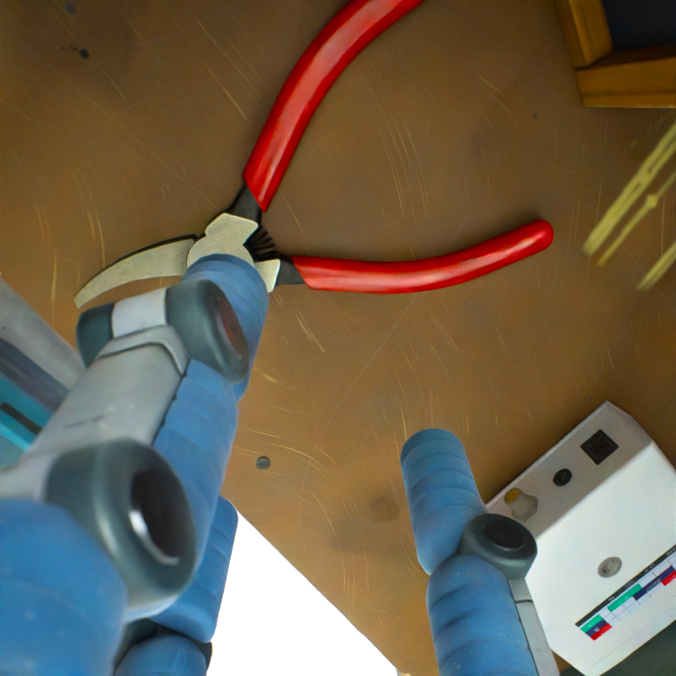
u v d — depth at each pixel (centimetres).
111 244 25.8
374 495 35.4
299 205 26.8
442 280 28.6
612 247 31.3
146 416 6.5
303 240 27.5
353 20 22.9
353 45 23.3
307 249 27.8
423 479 13.4
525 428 35.6
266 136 24.1
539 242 28.8
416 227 28.5
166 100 23.8
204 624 12.6
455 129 26.8
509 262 29.1
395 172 27.1
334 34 23.0
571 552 34.0
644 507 33.7
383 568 38.3
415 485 13.5
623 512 33.4
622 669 49.1
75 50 22.4
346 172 26.6
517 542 11.8
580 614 36.8
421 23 24.5
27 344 104.2
